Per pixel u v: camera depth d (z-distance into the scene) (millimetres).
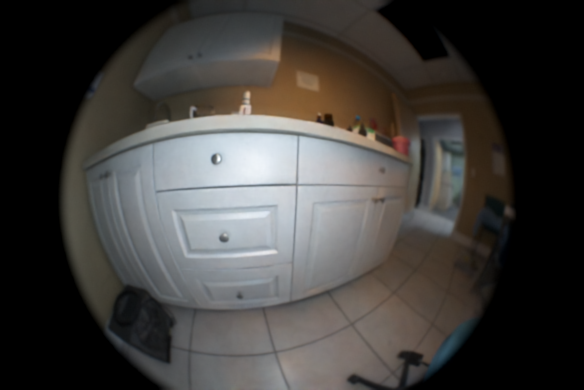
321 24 493
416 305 369
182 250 330
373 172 488
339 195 455
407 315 339
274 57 461
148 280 290
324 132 352
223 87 678
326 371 187
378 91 1070
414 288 511
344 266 585
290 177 385
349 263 599
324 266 533
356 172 457
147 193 254
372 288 657
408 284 573
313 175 405
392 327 315
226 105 735
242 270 414
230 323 439
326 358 260
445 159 2269
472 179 499
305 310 571
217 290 406
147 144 227
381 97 1105
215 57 360
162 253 305
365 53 822
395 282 643
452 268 440
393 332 280
